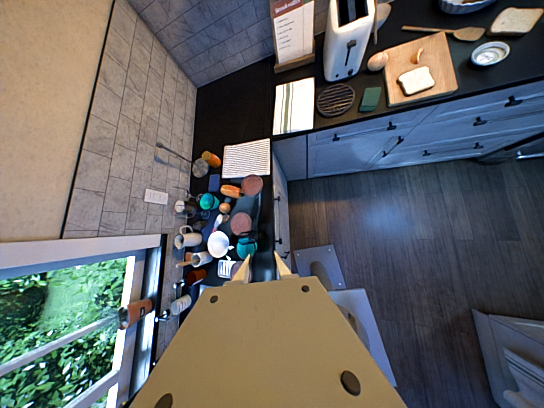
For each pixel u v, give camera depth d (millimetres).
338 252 1361
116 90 586
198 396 51
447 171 1182
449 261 1097
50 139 427
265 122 796
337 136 790
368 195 1350
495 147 934
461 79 527
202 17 701
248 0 651
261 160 759
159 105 763
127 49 634
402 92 569
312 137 791
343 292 558
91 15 533
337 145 875
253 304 92
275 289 105
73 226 454
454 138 836
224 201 808
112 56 580
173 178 816
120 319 606
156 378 57
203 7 669
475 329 1001
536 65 466
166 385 55
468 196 1117
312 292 98
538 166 1018
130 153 619
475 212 1090
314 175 1392
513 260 991
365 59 660
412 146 905
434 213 1170
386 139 833
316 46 760
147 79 711
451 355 1020
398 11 643
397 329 1138
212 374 57
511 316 957
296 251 1482
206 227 823
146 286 698
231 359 61
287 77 793
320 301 89
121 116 596
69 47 476
